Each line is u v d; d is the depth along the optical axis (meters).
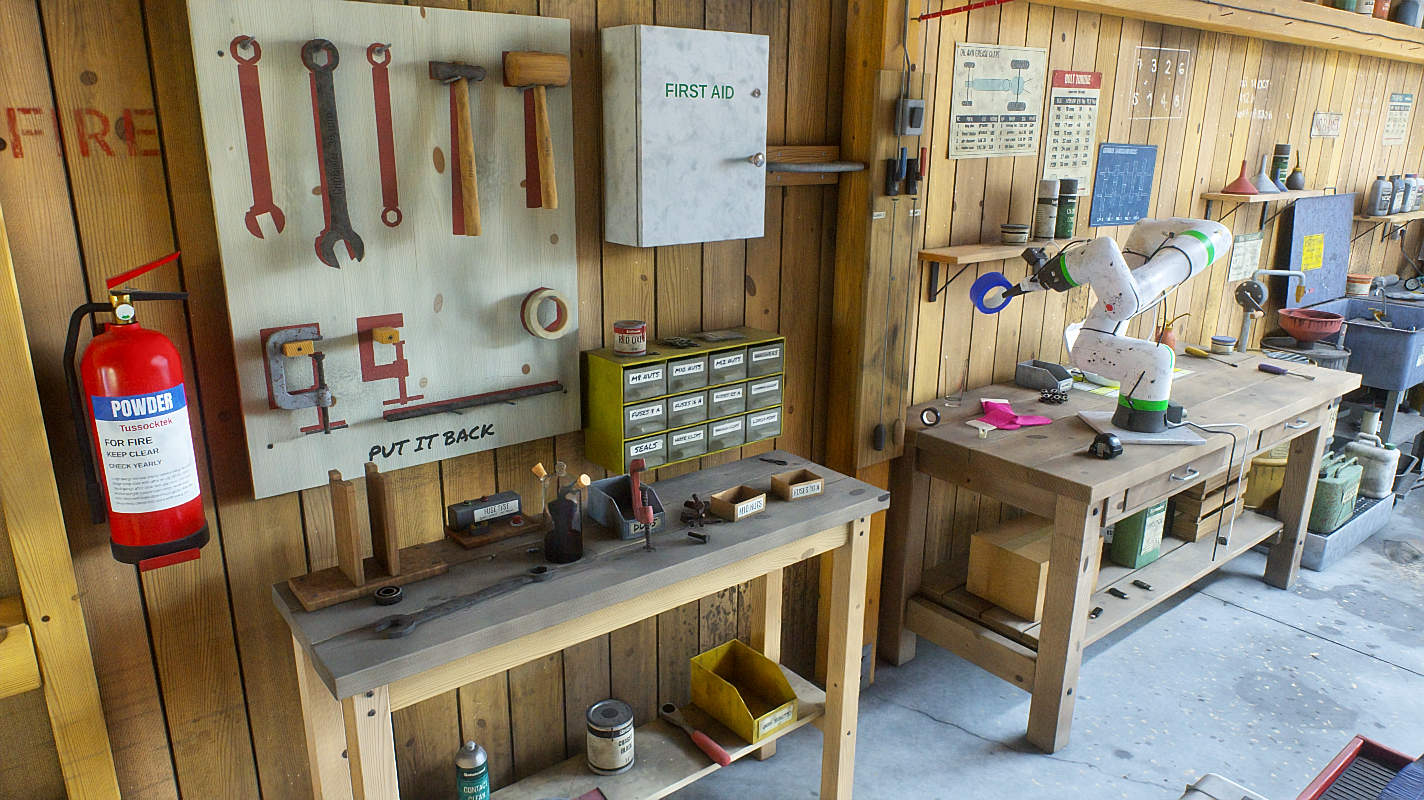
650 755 2.203
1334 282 4.850
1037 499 2.599
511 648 1.677
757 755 2.652
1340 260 4.858
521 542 1.916
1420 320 4.705
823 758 2.421
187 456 1.586
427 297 1.898
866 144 2.489
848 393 2.699
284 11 1.617
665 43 1.977
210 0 1.545
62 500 1.615
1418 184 5.221
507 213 1.964
